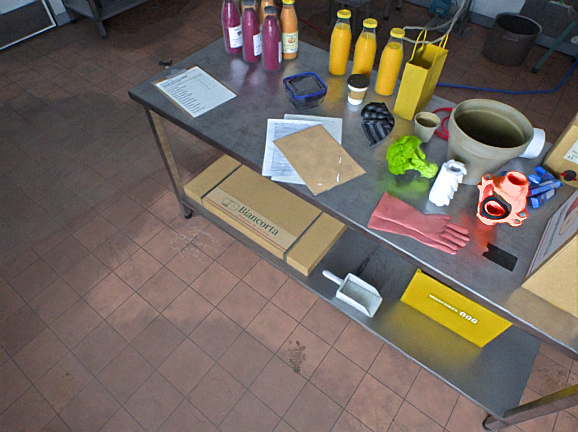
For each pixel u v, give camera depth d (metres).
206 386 1.697
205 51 1.747
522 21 3.393
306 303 1.952
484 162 1.129
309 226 1.916
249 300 1.956
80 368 1.731
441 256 1.091
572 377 1.744
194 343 1.815
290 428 1.601
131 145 2.650
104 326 1.855
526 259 1.089
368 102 1.530
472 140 1.083
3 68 3.224
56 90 3.035
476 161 1.138
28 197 2.347
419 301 1.670
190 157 2.587
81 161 2.547
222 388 1.693
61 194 2.366
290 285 2.013
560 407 1.167
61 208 2.298
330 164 1.304
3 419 1.592
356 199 1.216
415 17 3.923
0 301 1.921
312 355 1.791
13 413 1.607
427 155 1.347
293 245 1.845
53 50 3.410
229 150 1.348
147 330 1.848
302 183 1.252
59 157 2.567
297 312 1.921
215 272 2.052
